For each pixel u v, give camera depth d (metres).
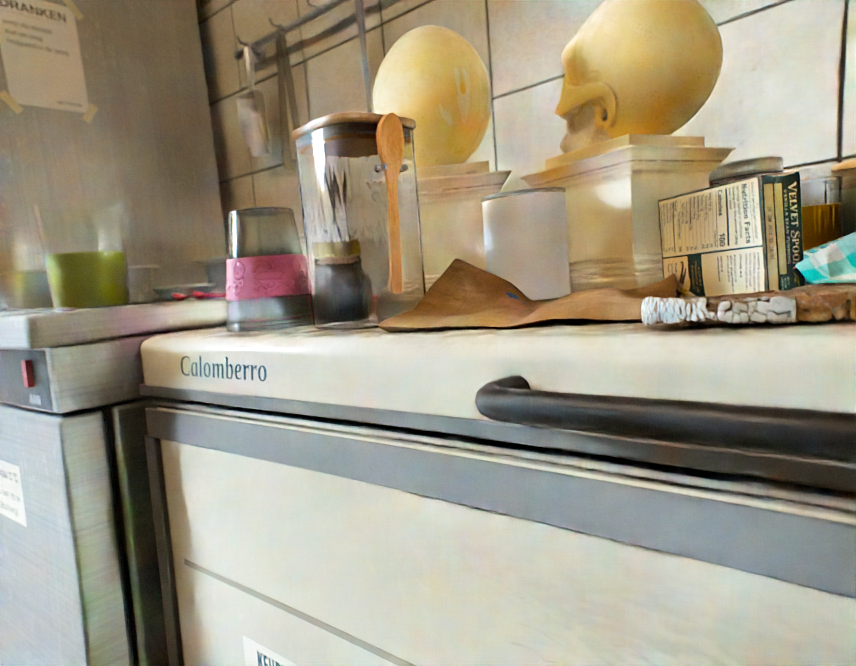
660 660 0.351
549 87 1.074
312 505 0.546
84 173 1.445
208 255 1.656
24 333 0.686
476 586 0.432
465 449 0.431
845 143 0.821
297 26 1.416
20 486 0.823
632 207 0.637
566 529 0.379
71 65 1.427
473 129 0.688
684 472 0.338
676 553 0.336
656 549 0.343
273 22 1.527
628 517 0.351
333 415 0.504
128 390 0.761
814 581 0.296
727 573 0.321
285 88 1.446
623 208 0.645
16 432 0.810
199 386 0.642
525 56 1.097
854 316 0.327
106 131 1.479
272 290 0.666
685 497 0.329
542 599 0.398
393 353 0.454
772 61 0.861
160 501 0.737
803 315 0.329
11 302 1.018
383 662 0.508
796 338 0.294
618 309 0.434
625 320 0.435
